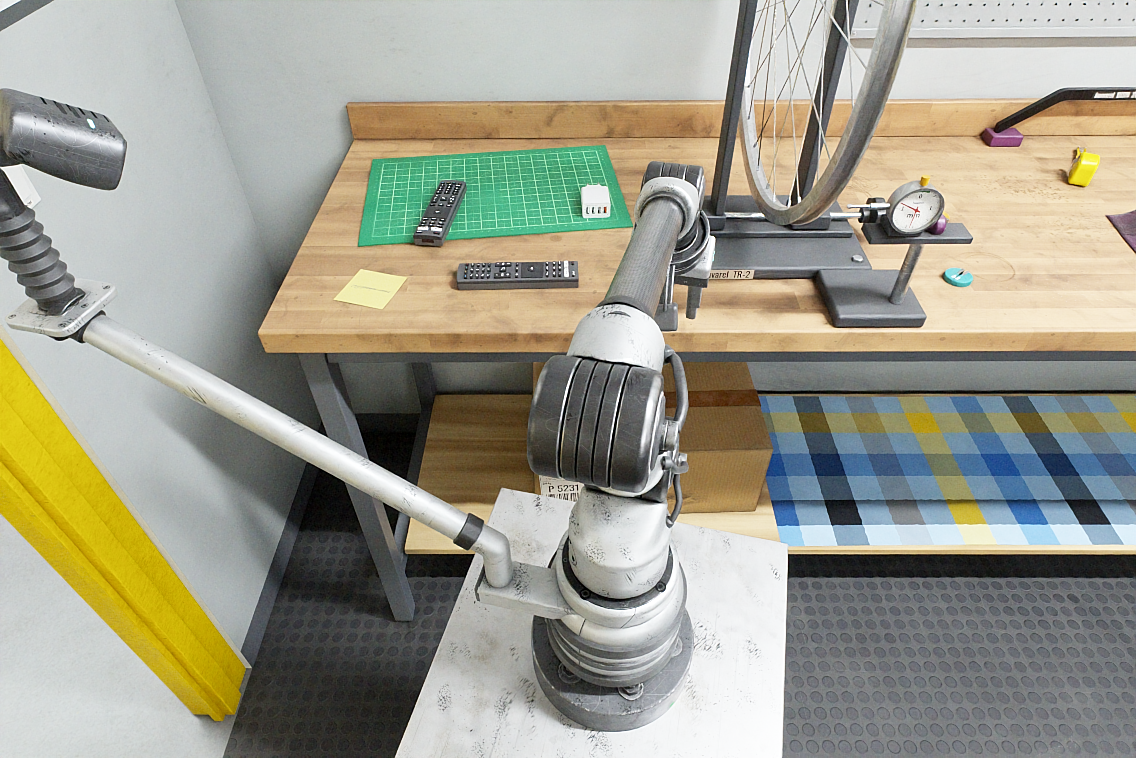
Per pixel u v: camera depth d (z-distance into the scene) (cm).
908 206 82.2
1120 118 137.9
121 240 111.4
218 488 141.4
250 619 155.2
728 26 128.7
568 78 135.3
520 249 113.1
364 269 109.4
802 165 105.7
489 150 138.0
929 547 153.8
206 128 137.1
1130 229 115.2
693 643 75.3
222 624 142.9
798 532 156.7
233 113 140.5
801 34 129.6
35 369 93.6
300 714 148.9
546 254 112.0
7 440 89.5
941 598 166.9
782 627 81.2
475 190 126.2
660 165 58.0
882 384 191.5
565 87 136.5
